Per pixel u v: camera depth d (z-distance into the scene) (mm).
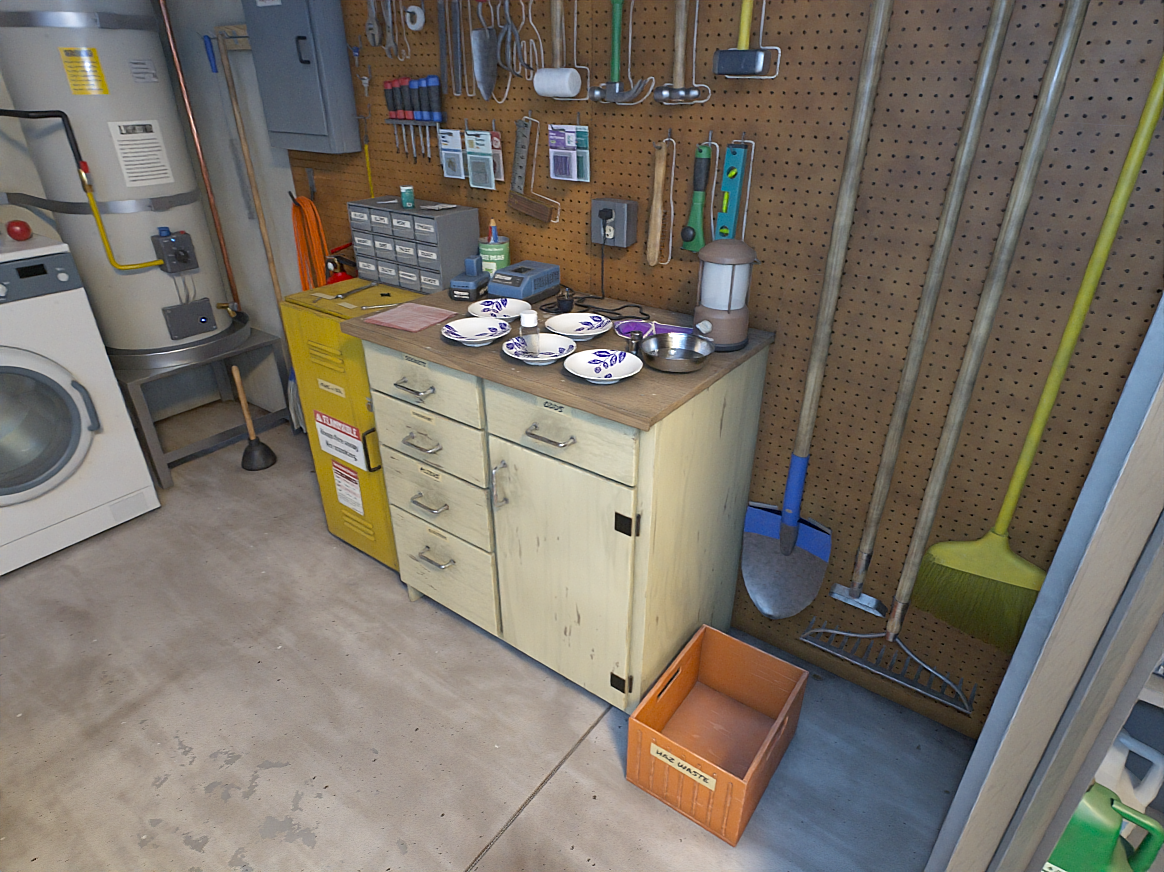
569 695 1776
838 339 1476
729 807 1384
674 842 1438
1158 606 862
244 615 2037
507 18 1576
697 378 1325
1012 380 1305
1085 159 1116
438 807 1506
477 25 1716
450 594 1858
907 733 1674
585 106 1623
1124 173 1044
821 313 1395
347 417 1959
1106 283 1163
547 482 1436
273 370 3064
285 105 2128
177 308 2547
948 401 1390
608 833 1455
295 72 2040
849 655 1514
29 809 1503
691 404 1323
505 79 1729
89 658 1888
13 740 1657
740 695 1730
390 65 1942
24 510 2161
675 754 1419
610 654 1535
